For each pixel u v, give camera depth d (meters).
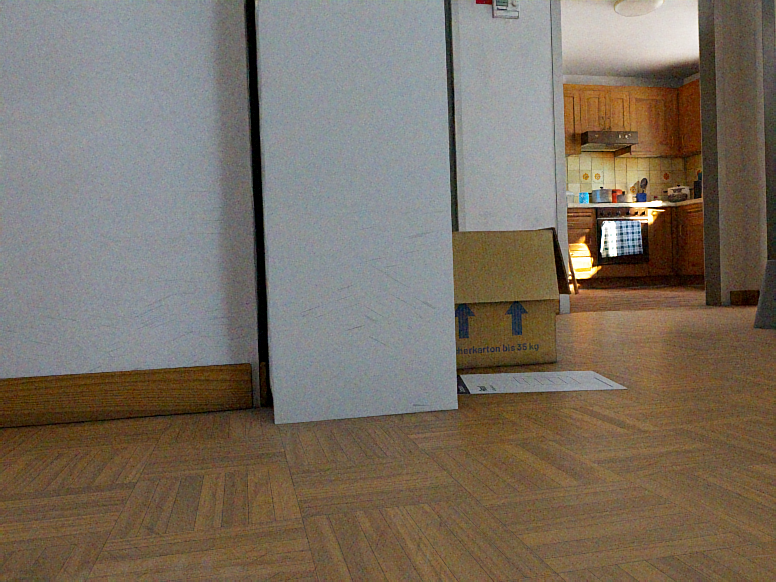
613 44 6.364
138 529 0.550
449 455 0.741
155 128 1.024
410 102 0.972
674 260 6.959
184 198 1.035
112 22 1.008
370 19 0.957
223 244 1.050
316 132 0.941
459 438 0.817
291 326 0.937
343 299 0.953
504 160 3.024
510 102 3.027
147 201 1.023
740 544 0.478
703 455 0.706
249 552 0.495
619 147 7.173
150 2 1.020
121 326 1.017
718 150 3.274
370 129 0.959
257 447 0.808
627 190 7.467
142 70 1.019
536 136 3.059
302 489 0.640
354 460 0.735
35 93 0.985
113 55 1.009
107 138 1.009
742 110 3.303
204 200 1.042
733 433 0.794
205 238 1.043
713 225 3.322
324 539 0.515
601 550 0.476
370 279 0.962
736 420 0.859
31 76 0.984
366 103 0.957
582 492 0.602
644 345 1.727
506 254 1.410
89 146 1.003
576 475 0.653
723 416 0.885
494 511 0.562
